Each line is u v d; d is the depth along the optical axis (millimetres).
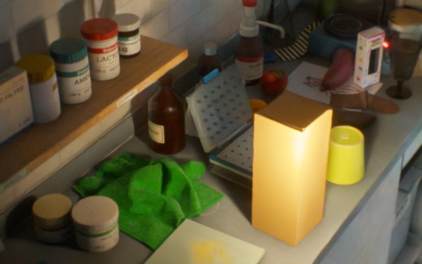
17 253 1764
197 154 2059
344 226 1862
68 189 1945
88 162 1996
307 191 1730
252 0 2212
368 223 2132
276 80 2246
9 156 1548
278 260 1741
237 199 1911
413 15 2490
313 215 1801
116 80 1777
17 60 1687
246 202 1902
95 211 1752
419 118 2189
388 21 2631
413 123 2169
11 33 1649
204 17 2281
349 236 2017
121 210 1856
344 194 1924
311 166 1702
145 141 2107
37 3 1687
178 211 1824
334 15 2499
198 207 1838
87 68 1681
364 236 2137
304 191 1717
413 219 2935
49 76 1595
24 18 1668
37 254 1761
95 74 1767
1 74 1548
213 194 1919
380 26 2474
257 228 1824
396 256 2831
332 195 1921
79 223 1722
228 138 2009
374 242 2245
